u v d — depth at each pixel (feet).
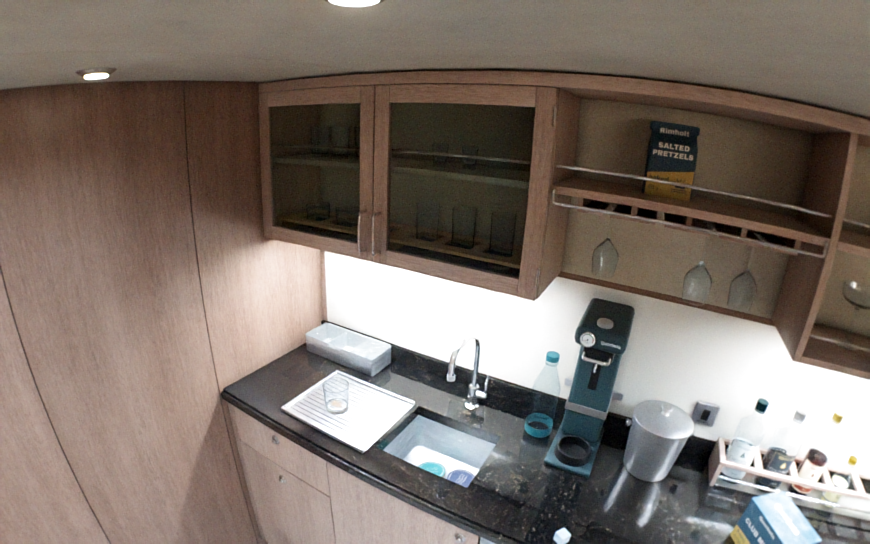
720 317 3.333
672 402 3.758
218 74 3.268
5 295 2.494
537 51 2.103
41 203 2.638
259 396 4.570
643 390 3.894
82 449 3.212
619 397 4.040
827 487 2.662
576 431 3.960
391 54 2.525
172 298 3.899
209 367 4.445
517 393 4.632
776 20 0.872
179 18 1.359
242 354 4.839
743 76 1.740
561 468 3.662
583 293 3.982
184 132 3.624
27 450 2.732
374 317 5.469
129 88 3.045
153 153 3.407
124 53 1.861
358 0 1.188
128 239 3.380
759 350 3.192
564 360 4.272
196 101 3.643
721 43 1.272
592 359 3.215
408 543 3.728
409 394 4.774
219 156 4.030
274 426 4.174
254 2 1.269
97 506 3.366
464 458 4.472
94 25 1.233
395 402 4.607
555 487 3.466
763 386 3.230
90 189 2.977
